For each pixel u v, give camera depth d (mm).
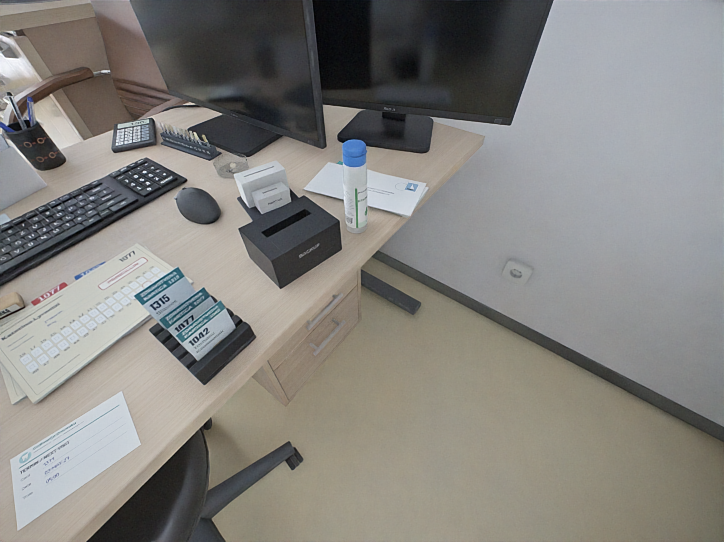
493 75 639
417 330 1254
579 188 795
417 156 714
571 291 987
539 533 840
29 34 1091
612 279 885
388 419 1033
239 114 752
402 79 693
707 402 938
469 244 1120
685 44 553
